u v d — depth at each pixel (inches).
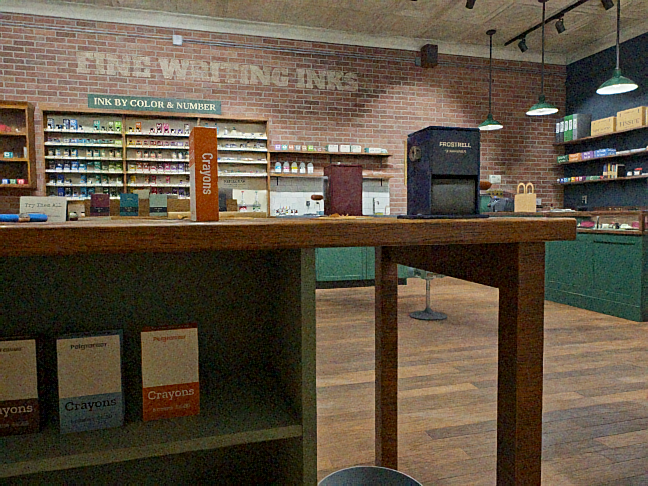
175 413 24.91
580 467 63.61
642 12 214.68
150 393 24.48
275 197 230.21
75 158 200.24
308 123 234.18
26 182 199.31
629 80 160.32
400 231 23.67
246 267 33.14
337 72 236.84
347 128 239.79
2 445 22.05
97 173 207.79
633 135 232.85
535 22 223.52
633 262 148.63
